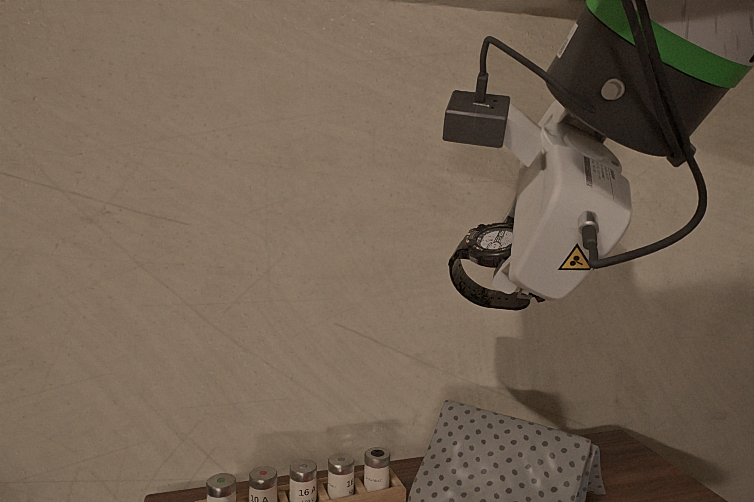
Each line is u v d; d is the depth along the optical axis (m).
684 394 0.728
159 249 0.513
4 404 0.497
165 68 0.489
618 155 0.638
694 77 0.323
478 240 0.472
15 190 0.472
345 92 0.538
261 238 0.538
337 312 0.573
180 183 0.509
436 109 0.567
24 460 0.510
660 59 0.310
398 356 0.601
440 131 0.572
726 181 0.690
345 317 0.576
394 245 0.578
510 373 0.646
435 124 0.569
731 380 0.748
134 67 0.482
